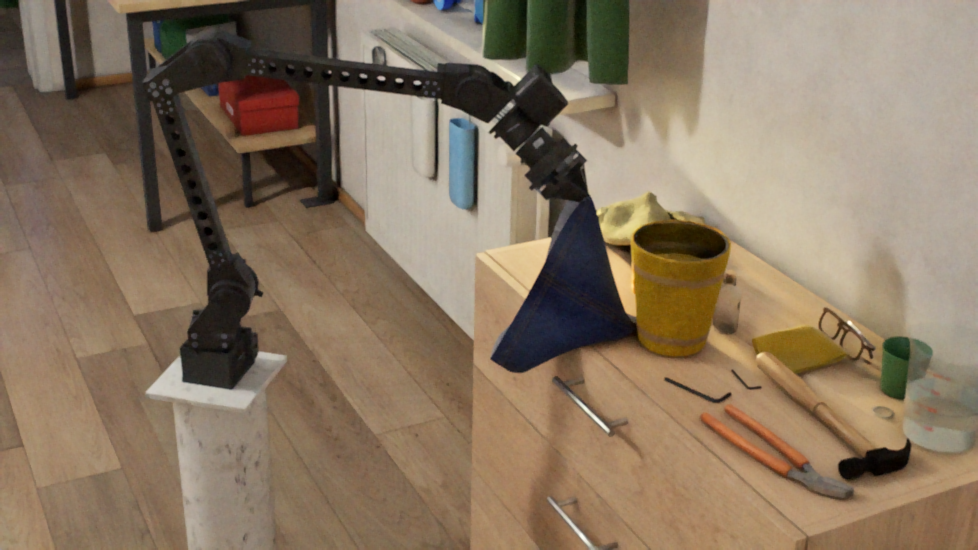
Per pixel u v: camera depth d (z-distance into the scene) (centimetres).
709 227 200.3
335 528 279.1
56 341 349.2
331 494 290.1
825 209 215.6
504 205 295.0
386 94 349.6
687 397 188.7
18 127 496.4
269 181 452.3
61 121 503.0
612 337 201.5
